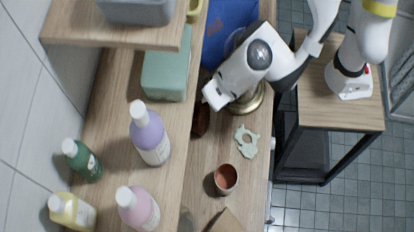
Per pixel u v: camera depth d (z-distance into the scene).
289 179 1.935
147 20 0.578
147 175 0.829
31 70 0.597
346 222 1.971
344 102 1.270
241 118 1.237
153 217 0.707
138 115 0.635
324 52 1.343
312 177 1.933
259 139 1.210
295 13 2.468
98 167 0.787
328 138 2.006
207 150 1.202
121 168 0.836
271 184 1.282
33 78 0.608
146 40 0.586
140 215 0.651
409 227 1.932
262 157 1.189
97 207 0.805
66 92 0.763
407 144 2.116
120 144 0.856
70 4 0.623
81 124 0.870
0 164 0.518
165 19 0.576
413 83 1.875
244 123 1.230
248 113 1.227
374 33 0.908
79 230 0.745
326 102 1.272
